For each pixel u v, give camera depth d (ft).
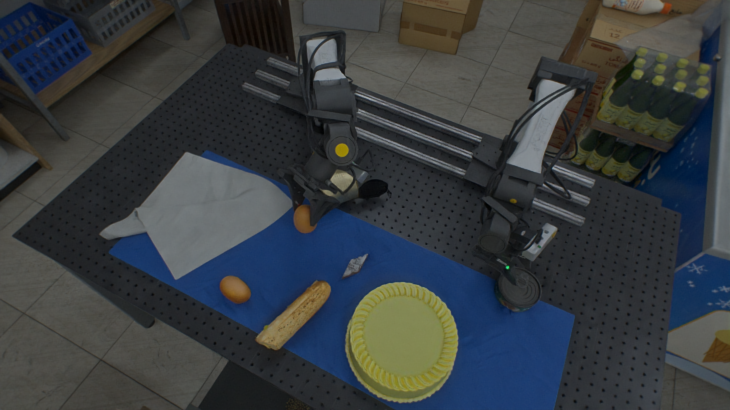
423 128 4.392
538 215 3.856
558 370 3.125
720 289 4.052
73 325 5.620
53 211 3.711
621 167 5.961
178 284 3.384
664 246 3.726
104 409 5.100
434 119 4.481
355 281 3.446
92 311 5.728
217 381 5.292
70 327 5.605
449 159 4.179
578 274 3.579
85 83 8.068
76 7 7.789
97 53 7.425
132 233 3.576
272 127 4.337
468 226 3.768
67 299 5.806
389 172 4.067
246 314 3.270
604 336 3.276
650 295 3.473
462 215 3.829
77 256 3.490
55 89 6.917
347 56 8.765
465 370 3.101
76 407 5.103
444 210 3.852
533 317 3.334
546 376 3.099
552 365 3.142
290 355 3.119
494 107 8.096
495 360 3.146
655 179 5.516
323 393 2.987
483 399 2.999
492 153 4.082
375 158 4.155
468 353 3.167
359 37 9.118
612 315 3.369
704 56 5.751
